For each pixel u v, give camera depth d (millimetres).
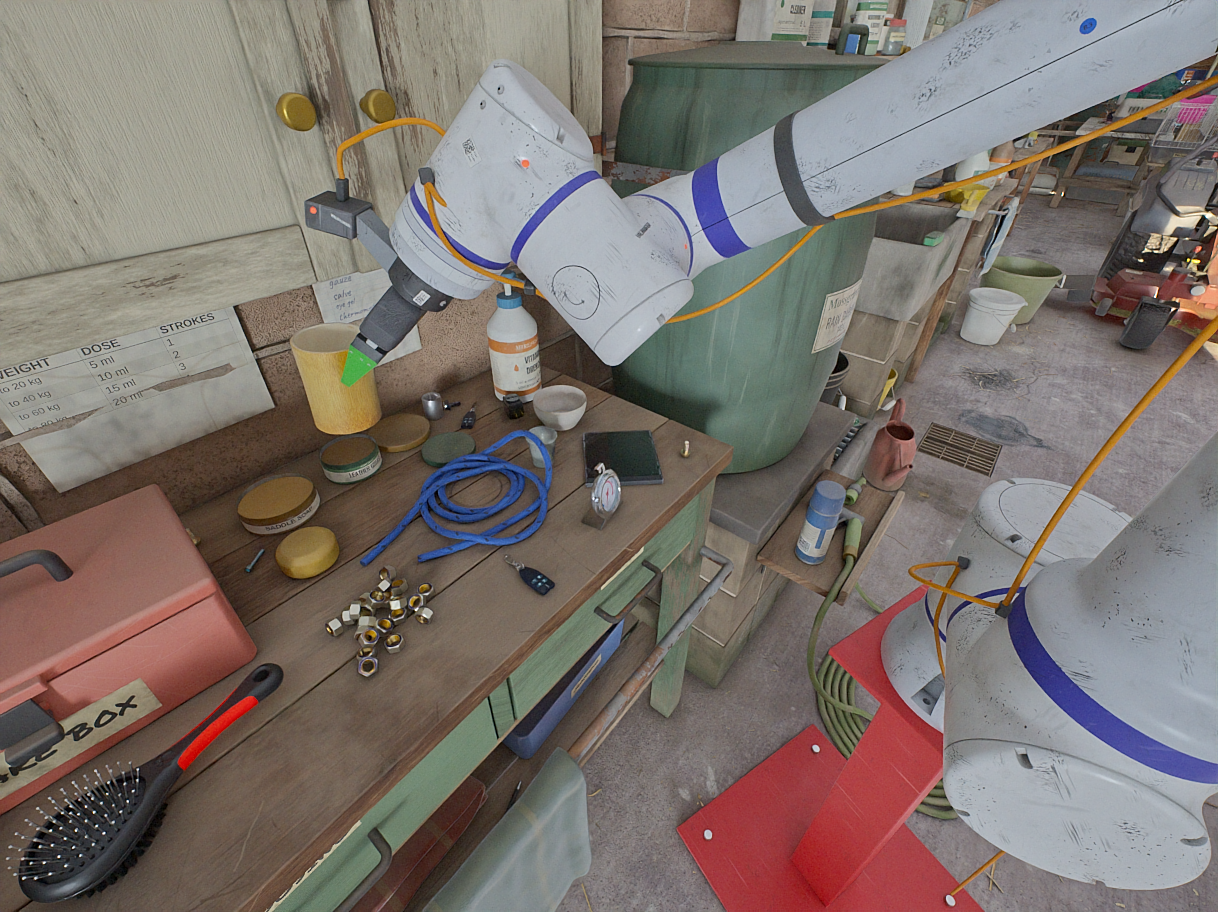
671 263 431
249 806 498
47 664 465
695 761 1359
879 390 2393
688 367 1075
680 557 1090
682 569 1104
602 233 407
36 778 497
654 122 906
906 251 1982
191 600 532
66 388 654
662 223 452
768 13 1263
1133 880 407
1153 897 1146
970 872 1179
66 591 524
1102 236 5321
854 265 1007
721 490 1219
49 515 694
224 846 473
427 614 648
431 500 821
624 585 857
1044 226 5616
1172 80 6804
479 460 921
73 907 439
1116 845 397
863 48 914
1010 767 406
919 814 1268
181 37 432
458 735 638
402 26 554
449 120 631
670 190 499
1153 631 342
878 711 810
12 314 413
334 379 551
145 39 417
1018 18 334
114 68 410
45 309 426
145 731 552
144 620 507
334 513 814
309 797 504
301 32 478
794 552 1262
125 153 433
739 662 1580
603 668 1297
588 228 405
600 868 1180
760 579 1423
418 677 601
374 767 526
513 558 743
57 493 692
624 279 409
